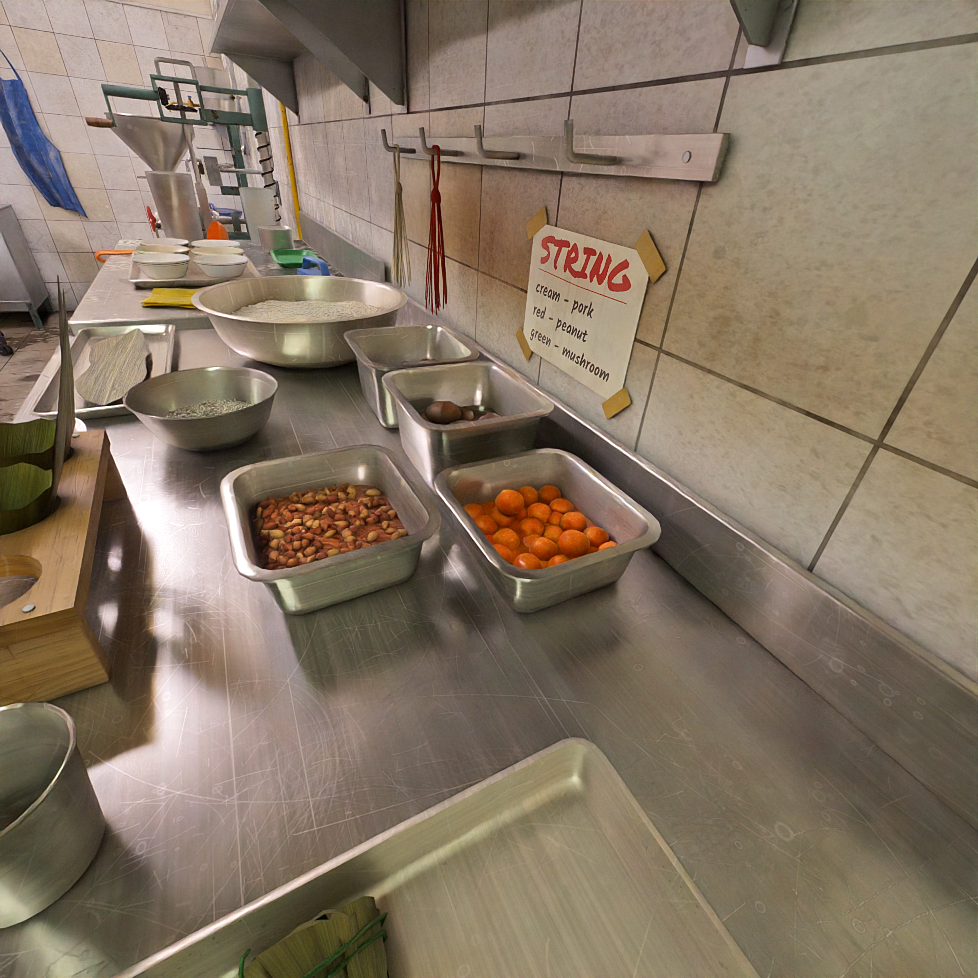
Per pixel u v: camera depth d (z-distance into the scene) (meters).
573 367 0.598
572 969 0.241
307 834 0.282
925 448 0.305
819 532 0.373
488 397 0.669
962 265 0.275
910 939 0.261
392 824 0.288
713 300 0.413
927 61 0.273
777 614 0.392
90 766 0.307
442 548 0.493
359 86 1.036
